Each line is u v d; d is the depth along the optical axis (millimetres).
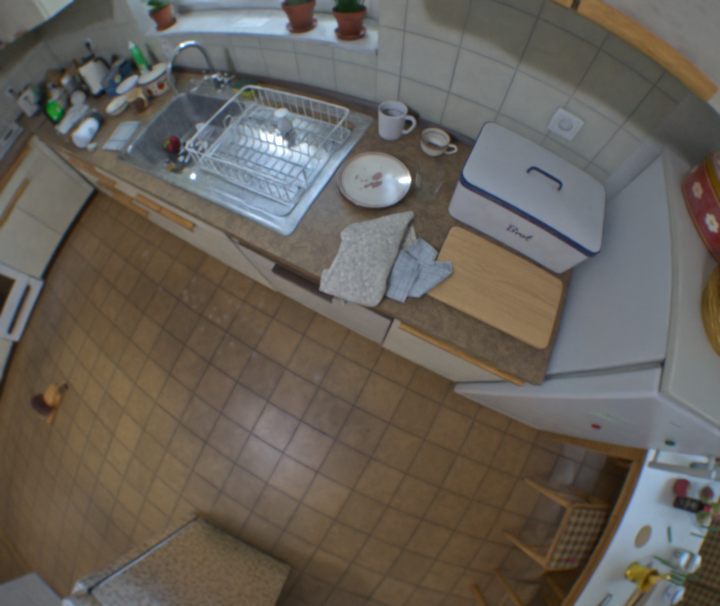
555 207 596
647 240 446
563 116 579
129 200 1211
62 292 1625
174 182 801
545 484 1287
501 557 1164
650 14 142
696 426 297
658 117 415
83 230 1780
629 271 483
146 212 1358
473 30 509
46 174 1311
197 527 1109
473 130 792
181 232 1380
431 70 669
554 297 675
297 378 1484
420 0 490
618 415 468
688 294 318
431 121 840
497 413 1420
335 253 726
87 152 890
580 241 571
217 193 784
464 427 1404
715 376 276
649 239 440
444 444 1381
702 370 281
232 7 822
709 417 258
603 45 371
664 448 515
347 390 1467
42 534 1023
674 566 478
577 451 1331
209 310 1589
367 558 1194
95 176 1093
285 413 1431
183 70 1002
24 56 867
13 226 1193
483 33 504
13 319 1360
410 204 767
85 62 829
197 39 823
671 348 304
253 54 839
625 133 511
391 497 1302
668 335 320
